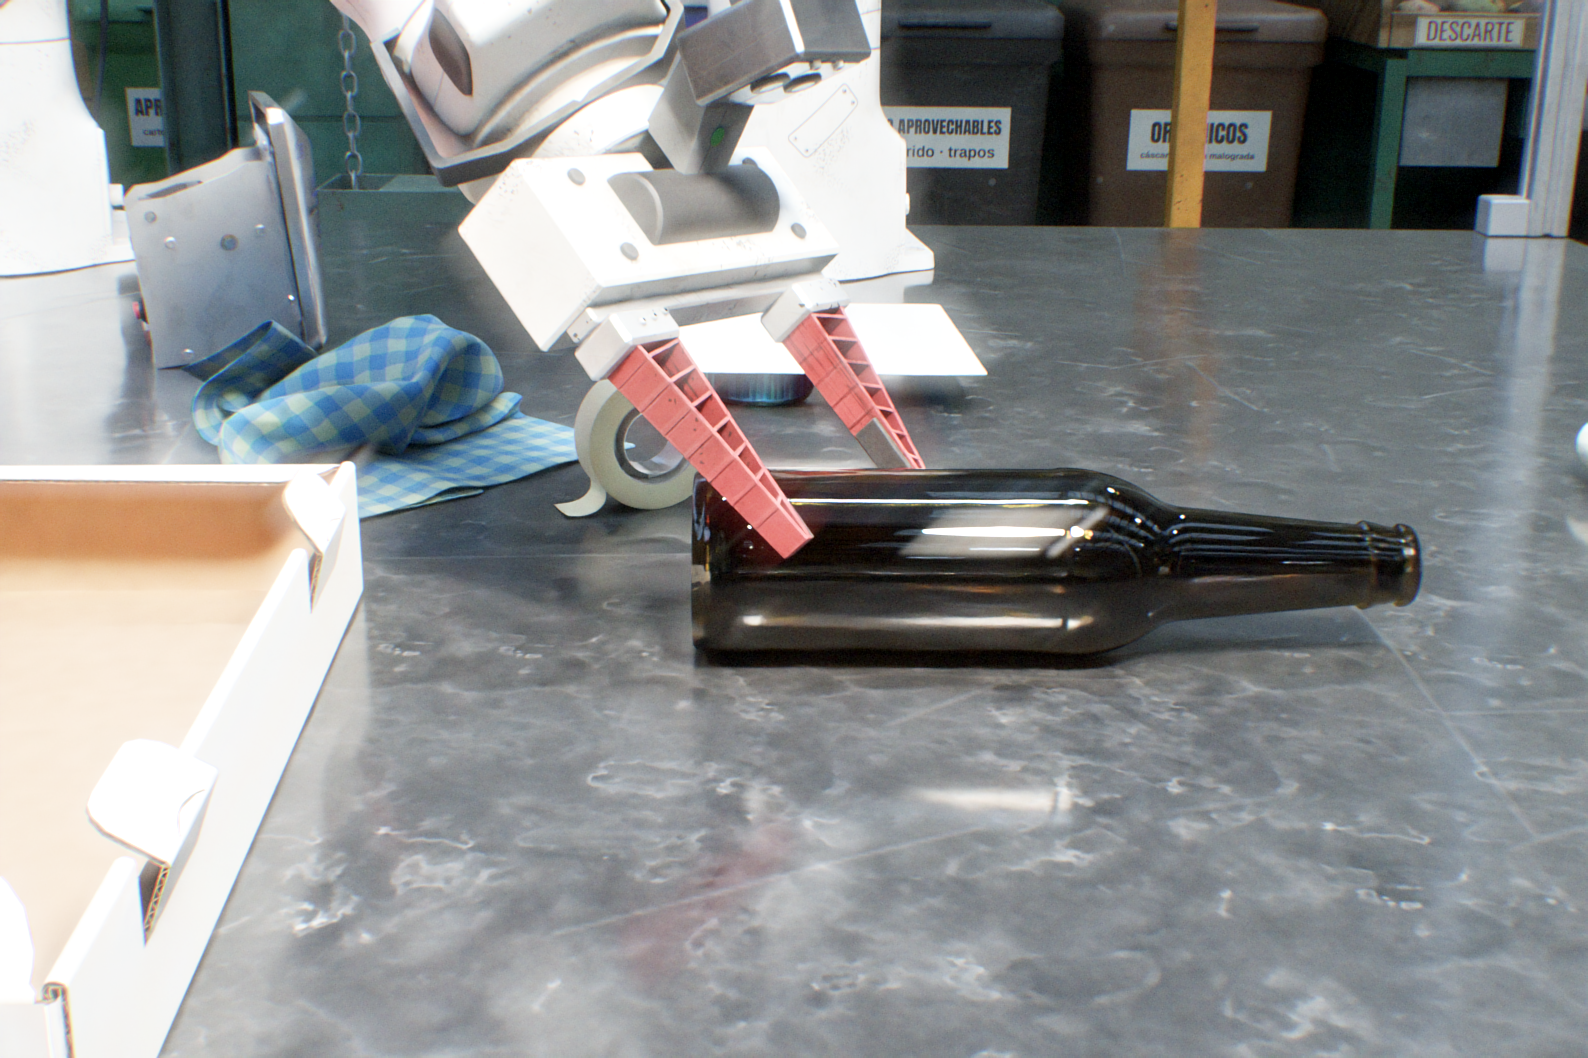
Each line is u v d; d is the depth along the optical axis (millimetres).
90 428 884
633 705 588
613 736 566
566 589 686
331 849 497
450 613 661
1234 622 661
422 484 789
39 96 1228
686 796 529
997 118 3895
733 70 585
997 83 3870
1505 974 444
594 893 477
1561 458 862
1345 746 564
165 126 2471
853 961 447
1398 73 3648
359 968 442
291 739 550
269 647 521
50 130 1236
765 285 652
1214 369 1020
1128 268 1298
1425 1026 423
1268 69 3861
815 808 523
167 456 841
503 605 669
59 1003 346
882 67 3858
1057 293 1213
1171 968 446
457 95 605
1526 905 475
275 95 2450
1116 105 3887
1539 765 553
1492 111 3706
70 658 614
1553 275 1294
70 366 999
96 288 1195
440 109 618
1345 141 4447
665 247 603
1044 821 516
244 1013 424
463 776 539
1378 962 449
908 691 600
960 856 497
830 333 675
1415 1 4052
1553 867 494
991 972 443
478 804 523
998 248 1367
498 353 1037
